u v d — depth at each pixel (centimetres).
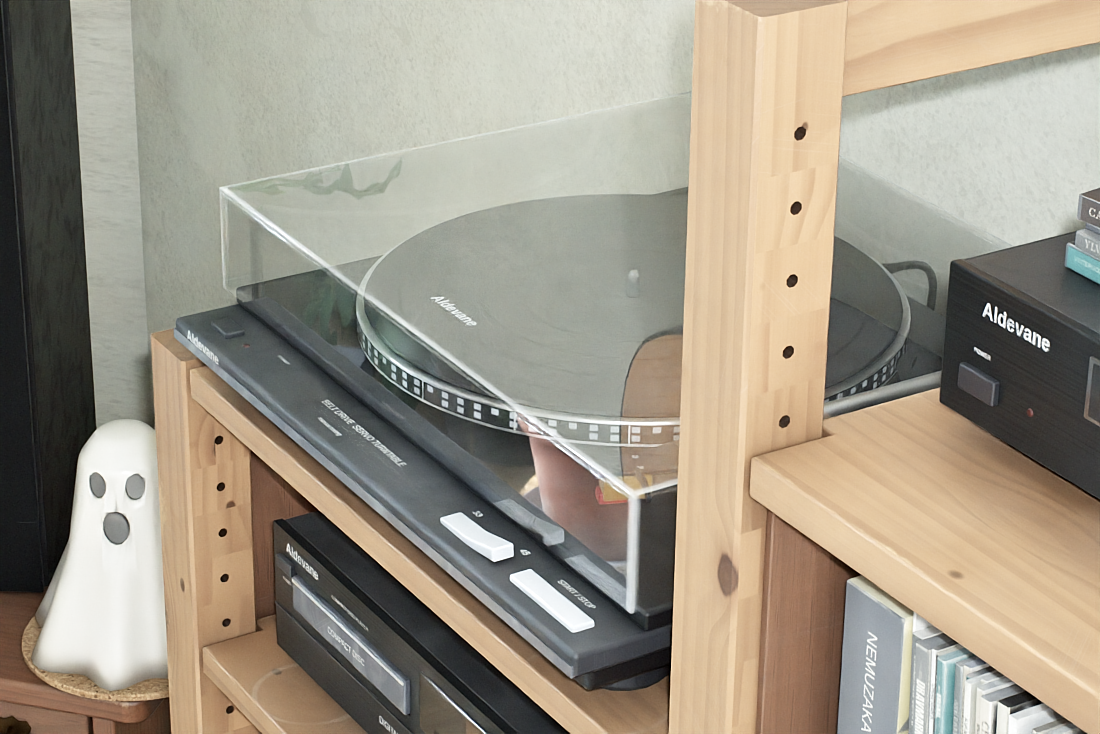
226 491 168.3
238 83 253.9
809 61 108.1
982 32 114.1
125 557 224.3
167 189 273.5
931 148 169.6
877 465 113.3
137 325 286.2
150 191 277.4
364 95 232.9
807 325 113.2
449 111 220.8
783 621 118.0
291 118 245.9
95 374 289.8
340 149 238.9
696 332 114.7
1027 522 109.2
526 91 209.8
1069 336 107.7
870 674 115.3
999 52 115.0
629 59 196.6
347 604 159.3
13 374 230.3
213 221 265.5
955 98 166.6
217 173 262.3
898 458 113.9
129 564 224.5
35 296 231.2
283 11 242.7
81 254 249.6
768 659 118.4
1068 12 116.2
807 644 119.3
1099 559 106.7
